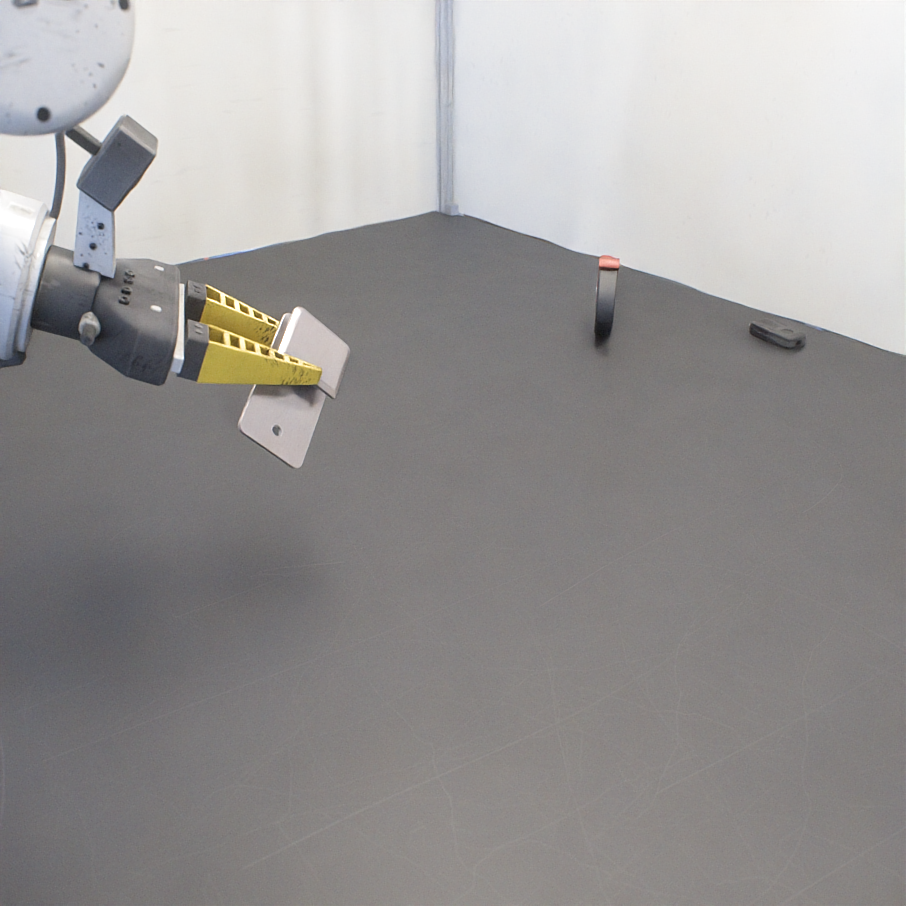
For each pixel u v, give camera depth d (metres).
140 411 0.833
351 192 1.373
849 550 0.641
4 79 0.313
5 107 0.317
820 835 0.432
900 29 0.857
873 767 0.468
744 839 0.430
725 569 0.620
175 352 0.475
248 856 0.421
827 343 0.987
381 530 0.661
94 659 0.538
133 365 0.466
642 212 1.179
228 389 0.876
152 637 0.556
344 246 1.313
